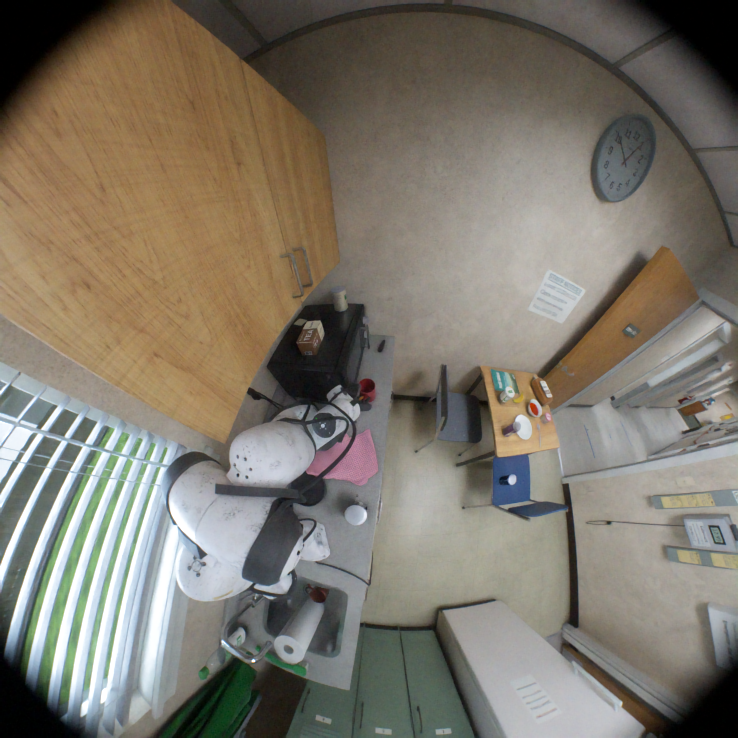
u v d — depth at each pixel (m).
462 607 0.478
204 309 0.158
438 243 0.578
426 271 0.717
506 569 0.630
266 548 0.087
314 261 0.475
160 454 0.197
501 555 0.736
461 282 0.720
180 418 0.131
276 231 0.255
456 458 1.431
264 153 0.108
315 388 0.738
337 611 0.309
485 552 0.800
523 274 0.553
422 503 1.209
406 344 1.176
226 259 0.167
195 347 0.155
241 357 0.262
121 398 0.113
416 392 1.694
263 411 0.720
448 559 0.833
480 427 1.151
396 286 0.821
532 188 0.221
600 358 0.586
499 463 0.958
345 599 0.291
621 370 0.682
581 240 0.263
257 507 0.120
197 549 0.058
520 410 0.913
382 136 0.212
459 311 0.874
